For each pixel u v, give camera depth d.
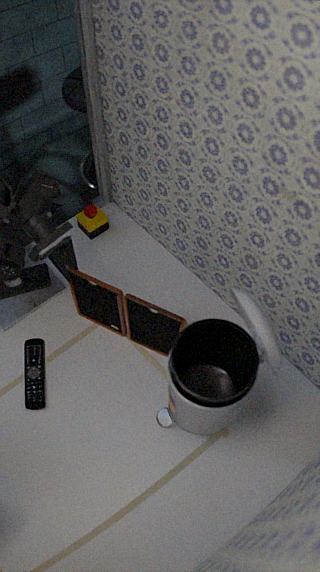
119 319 1.004
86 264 1.198
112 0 0.761
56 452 0.892
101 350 1.043
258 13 0.532
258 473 0.855
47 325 1.086
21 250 1.050
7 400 0.964
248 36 0.576
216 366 0.922
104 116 1.075
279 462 0.866
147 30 0.744
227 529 0.782
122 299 0.926
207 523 0.793
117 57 0.875
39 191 0.830
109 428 0.927
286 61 0.551
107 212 1.314
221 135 0.767
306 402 0.948
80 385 0.989
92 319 1.084
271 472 0.854
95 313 1.048
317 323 0.842
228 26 0.592
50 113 2.752
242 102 0.675
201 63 0.692
